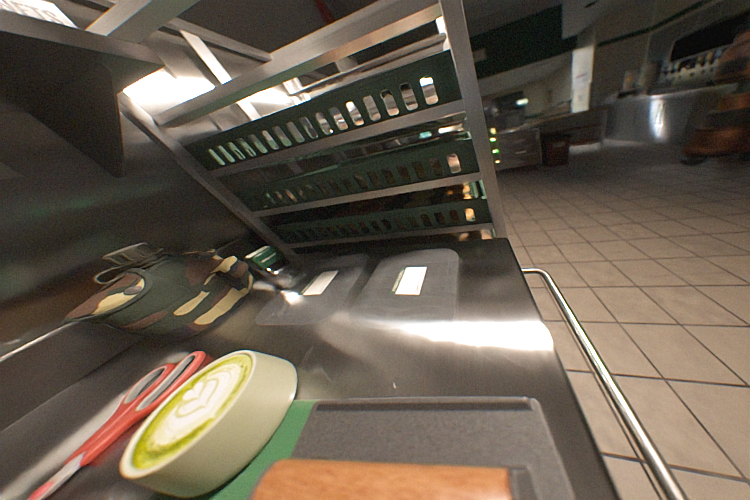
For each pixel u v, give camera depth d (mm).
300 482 108
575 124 3448
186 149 480
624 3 2932
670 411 565
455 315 241
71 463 181
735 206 1295
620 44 3416
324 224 525
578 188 2110
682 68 2503
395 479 102
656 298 866
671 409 568
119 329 261
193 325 304
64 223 318
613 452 523
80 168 343
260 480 113
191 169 441
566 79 7065
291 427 173
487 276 289
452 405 156
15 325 269
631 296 899
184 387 176
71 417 231
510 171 3376
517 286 260
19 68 225
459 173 376
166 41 495
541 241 1417
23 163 300
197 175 449
